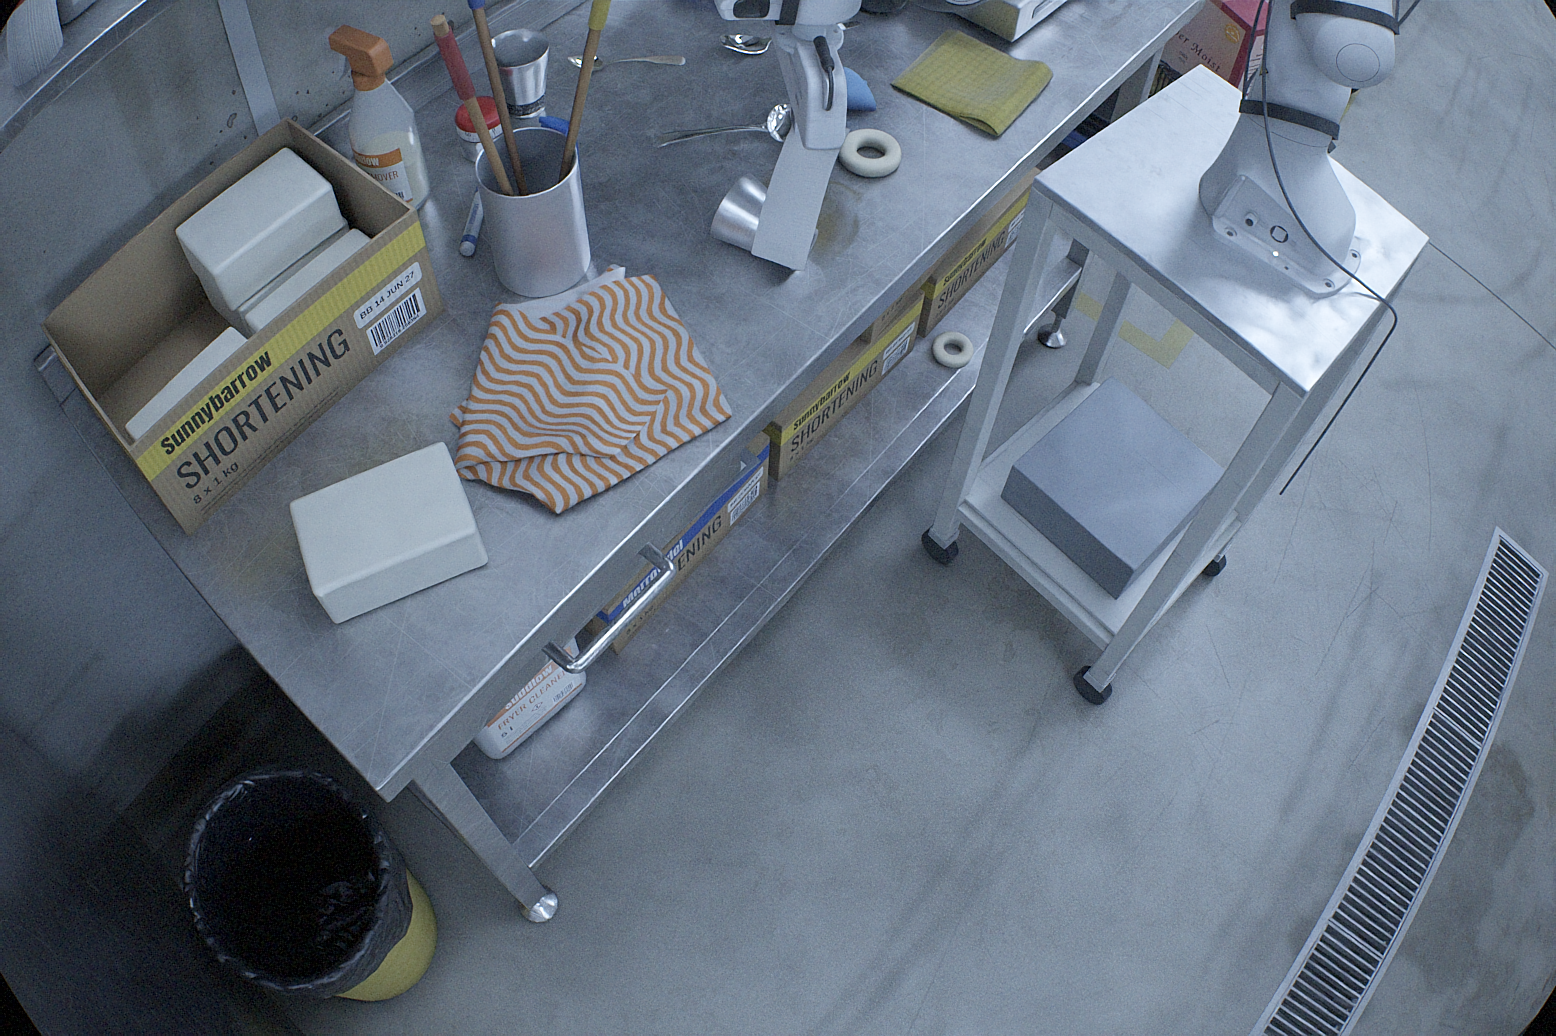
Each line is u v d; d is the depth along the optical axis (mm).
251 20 1056
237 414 995
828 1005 1667
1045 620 2019
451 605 1007
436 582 1011
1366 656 2000
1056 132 1371
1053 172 1290
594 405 1112
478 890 1732
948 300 1996
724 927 1725
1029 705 1936
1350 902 1867
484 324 1170
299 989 1261
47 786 1238
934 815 1832
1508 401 2350
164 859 1701
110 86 939
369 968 1343
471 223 1219
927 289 1911
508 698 1116
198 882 1331
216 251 1037
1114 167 1302
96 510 1271
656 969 1685
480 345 1156
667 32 1432
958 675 1960
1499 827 1811
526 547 1041
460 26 1328
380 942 1329
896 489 2144
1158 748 1901
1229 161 1218
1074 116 1393
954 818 1830
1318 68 1070
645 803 1823
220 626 1630
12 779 1078
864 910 1748
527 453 1065
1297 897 1760
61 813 1208
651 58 1391
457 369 1139
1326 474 2208
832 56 951
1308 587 2072
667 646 1697
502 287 1196
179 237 1052
